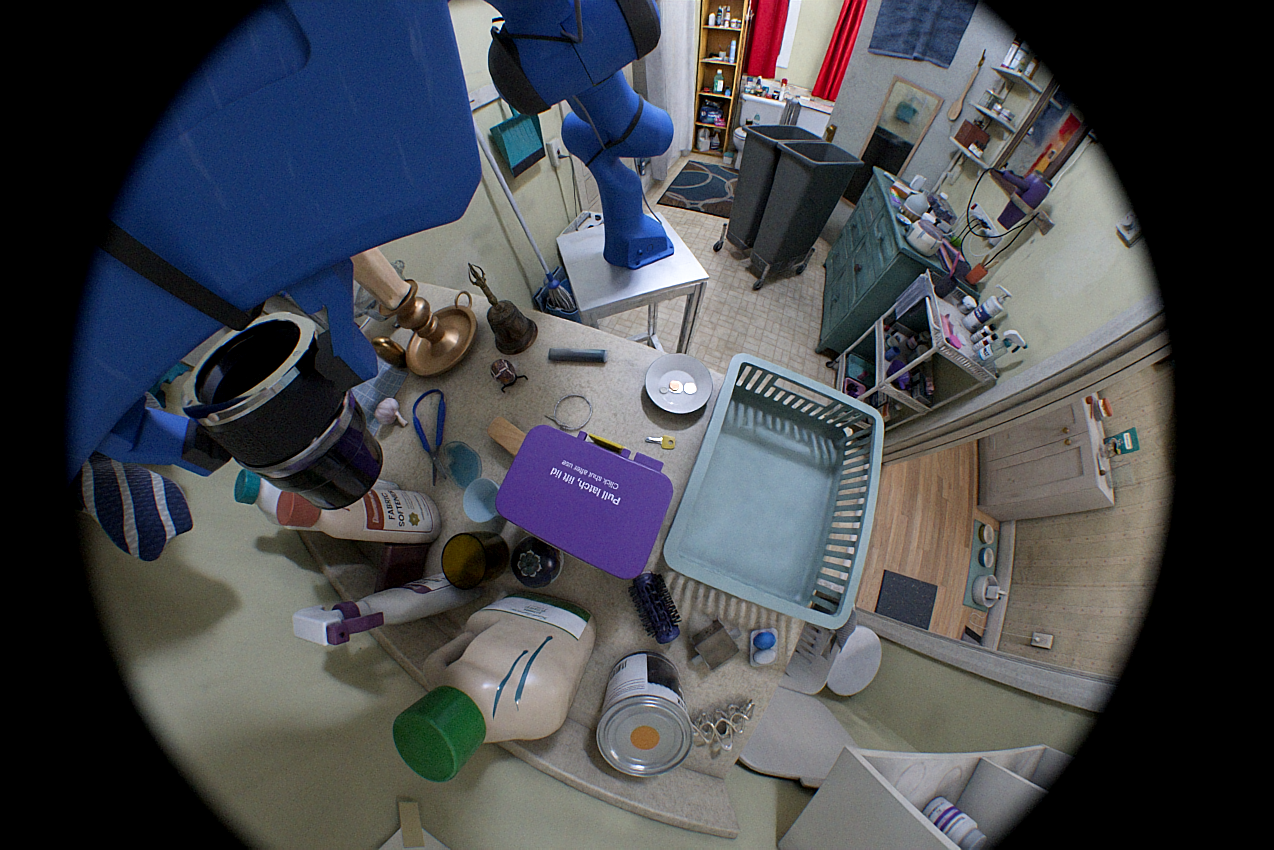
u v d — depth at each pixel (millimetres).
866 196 1083
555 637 244
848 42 893
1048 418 634
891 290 879
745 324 1574
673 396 444
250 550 214
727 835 150
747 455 406
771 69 1480
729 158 2310
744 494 387
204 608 101
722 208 2013
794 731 362
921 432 861
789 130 1060
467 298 589
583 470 296
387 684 214
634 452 427
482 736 128
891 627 641
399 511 333
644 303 721
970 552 953
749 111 1875
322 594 265
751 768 268
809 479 383
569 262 750
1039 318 351
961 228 696
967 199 625
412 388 514
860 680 567
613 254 699
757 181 1186
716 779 240
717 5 1054
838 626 233
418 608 249
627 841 138
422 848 68
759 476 393
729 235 1655
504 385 482
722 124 2104
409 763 94
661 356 481
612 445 305
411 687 232
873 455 293
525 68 170
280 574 231
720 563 358
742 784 246
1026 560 684
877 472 285
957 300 676
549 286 1291
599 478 291
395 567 327
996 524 960
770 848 128
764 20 1056
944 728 276
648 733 205
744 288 1677
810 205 1095
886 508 1132
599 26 137
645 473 289
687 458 416
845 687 569
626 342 498
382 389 524
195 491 182
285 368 54
